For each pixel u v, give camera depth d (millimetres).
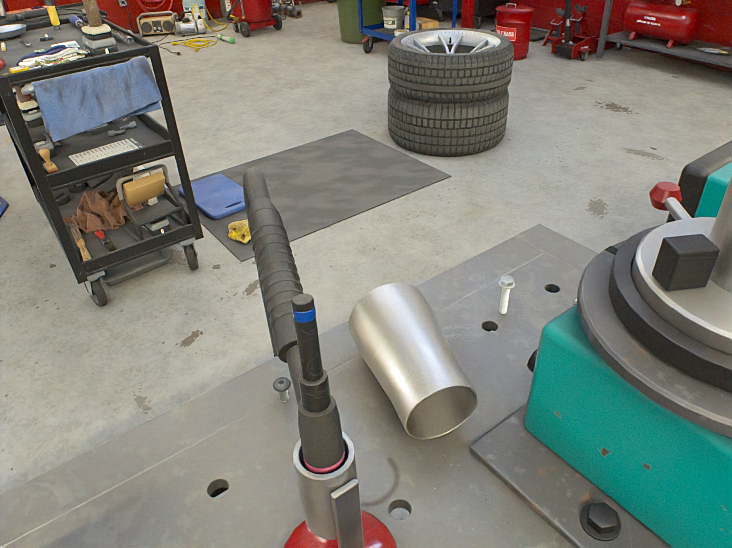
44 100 1481
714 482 309
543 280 621
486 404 480
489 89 2807
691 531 337
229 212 2528
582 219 2420
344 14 4996
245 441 456
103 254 1888
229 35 5633
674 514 343
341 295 2038
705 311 300
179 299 2051
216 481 429
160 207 2064
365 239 2345
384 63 4545
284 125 3464
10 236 2474
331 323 1913
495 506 401
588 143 3091
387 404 484
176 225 2116
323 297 2032
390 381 443
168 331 1905
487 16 5897
